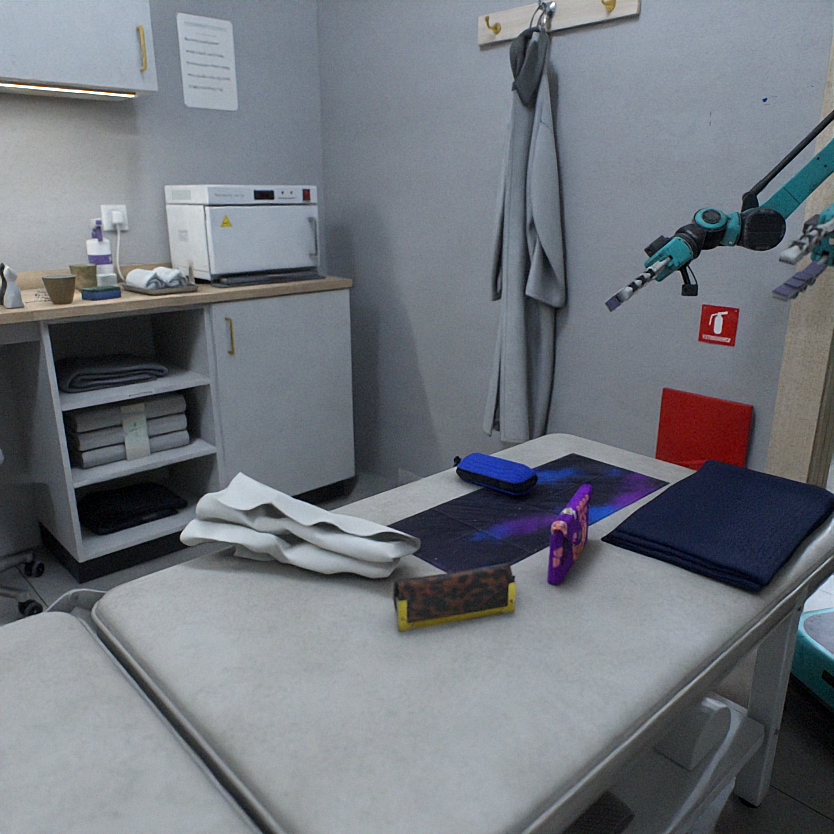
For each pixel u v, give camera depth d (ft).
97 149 7.797
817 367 5.597
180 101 8.279
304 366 8.443
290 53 9.065
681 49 5.907
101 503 7.882
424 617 3.113
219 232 7.723
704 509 4.136
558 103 6.861
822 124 4.717
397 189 8.755
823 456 5.908
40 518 8.061
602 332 7.026
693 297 6.269
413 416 9.424
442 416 9.004
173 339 8.215
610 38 6.340
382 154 8.824
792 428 5.833
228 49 8.513
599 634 3.080
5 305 6.394
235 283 7.863
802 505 4.179
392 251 9.057
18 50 6.223
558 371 7.520
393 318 9.313
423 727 2.541
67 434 7.486
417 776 2.334
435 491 4.564
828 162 4.638
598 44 6.435
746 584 3.417
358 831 2.151
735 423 6.130
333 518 3.569
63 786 2.291
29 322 6.463
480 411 8.491
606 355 7.046
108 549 7.378
